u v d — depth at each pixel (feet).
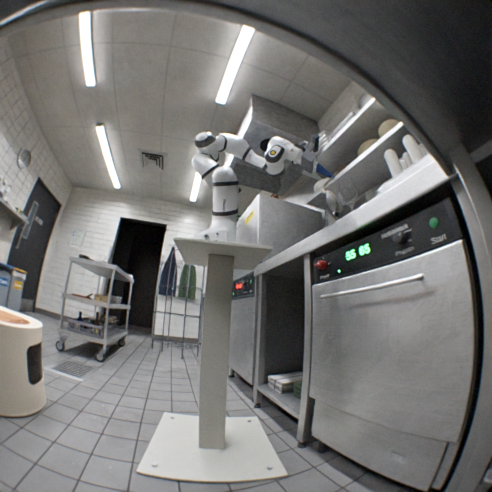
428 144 0.679
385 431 0.897
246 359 3.779
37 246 7.275
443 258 0.918
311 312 2.308
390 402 0.973
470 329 0.617
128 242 14.073
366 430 1.061
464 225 0.969
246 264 2.907
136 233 15.135
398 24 0.267
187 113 6.272
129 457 1.143
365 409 1.151
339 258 2.024
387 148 2.773
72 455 0.762
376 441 0.913
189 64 4.413
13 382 0.906
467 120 0.474
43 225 7.653
